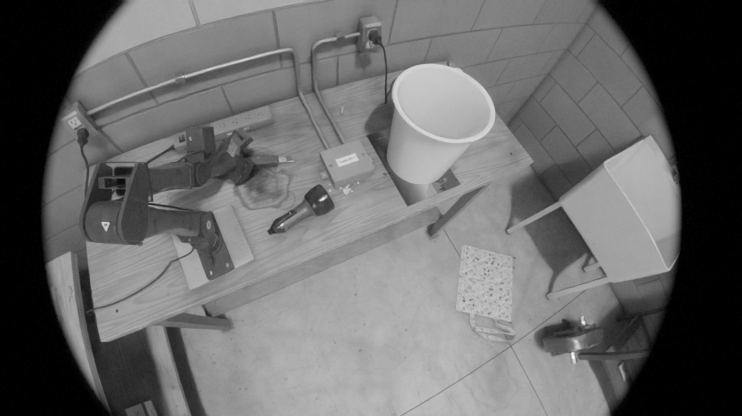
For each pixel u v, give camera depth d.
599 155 1.598
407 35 0.989
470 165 0.957
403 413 1.397
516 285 1.741
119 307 0.663
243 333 1.475
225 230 0.764
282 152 0.900
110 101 0.674
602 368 1.566
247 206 0.815
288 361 1.446
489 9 1.020
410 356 1.517
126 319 0.654
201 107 0.875
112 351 1.115
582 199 1.257
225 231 0.763
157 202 0.789
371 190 0.878
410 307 1.624
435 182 0.914
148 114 0.797
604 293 1.777
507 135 1.034
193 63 0.733
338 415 1.365
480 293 1.686
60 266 0.693
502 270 1.760
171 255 0.734
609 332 1.667
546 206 2.008
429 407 1.419
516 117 2.091
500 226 1.898
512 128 2.169
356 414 1.375
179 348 1.403
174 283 0.707
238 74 0.836
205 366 1.386
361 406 1.393
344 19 0.828
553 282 1.773
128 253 0.721
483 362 1.537
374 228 0.828
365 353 1.501
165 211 0.481
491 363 1.538
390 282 1.670
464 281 1.709
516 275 1.768
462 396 1.454
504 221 1.917
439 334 1.579
